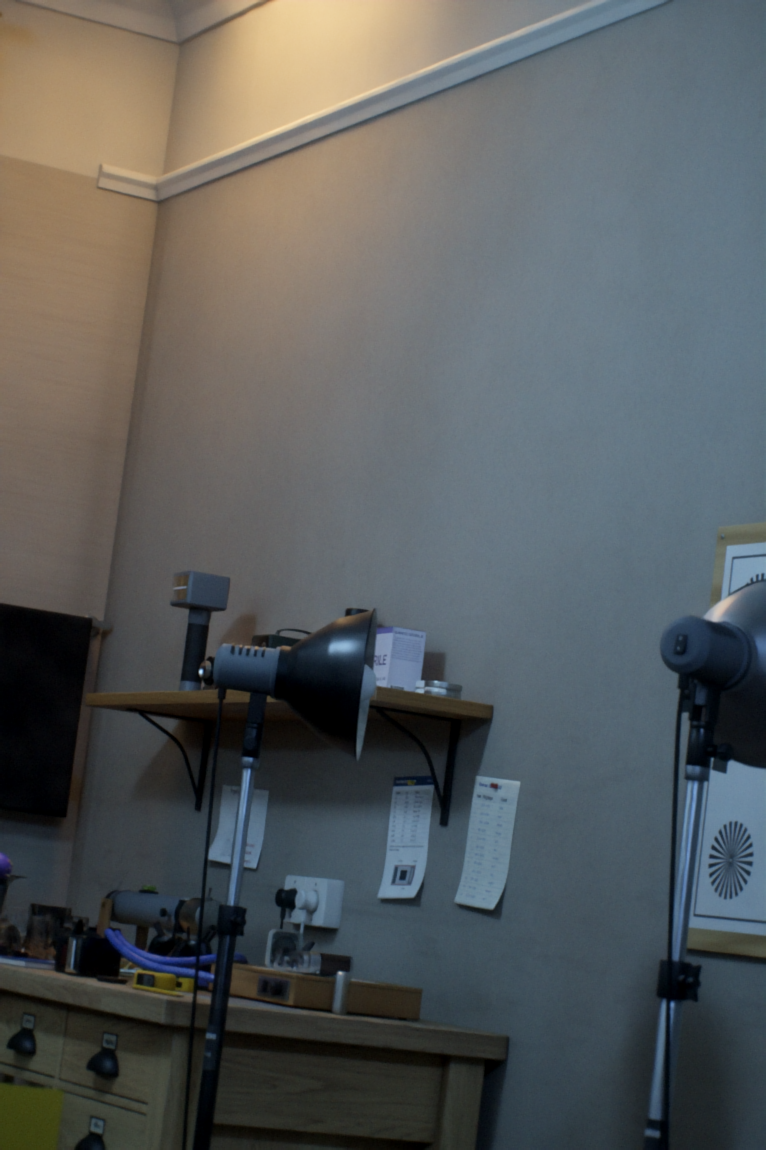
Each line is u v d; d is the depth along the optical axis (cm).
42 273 649.8
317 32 601.9
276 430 588.5
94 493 653.1
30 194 649.3
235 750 581.4
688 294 461.6
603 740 462.7
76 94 655.4
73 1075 482.7
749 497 437.8
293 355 587.1
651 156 478.2
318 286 582.0
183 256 645.6
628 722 457.1
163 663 619.6
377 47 575.7
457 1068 471.7
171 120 664.6
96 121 657.3
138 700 570.8
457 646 509.0
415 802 513.1
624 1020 444.8
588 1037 452.8
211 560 606.3
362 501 549.9
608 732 461.7
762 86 452.5
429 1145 472.7
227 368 614.8
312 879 535.0
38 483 647.1
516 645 491.2
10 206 647.0
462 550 512.9
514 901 478.6
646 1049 438.4
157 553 631.9
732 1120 416.6
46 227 650.7
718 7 467.4
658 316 468.4
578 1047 454.8
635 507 465.3
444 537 519.4
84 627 642.3
